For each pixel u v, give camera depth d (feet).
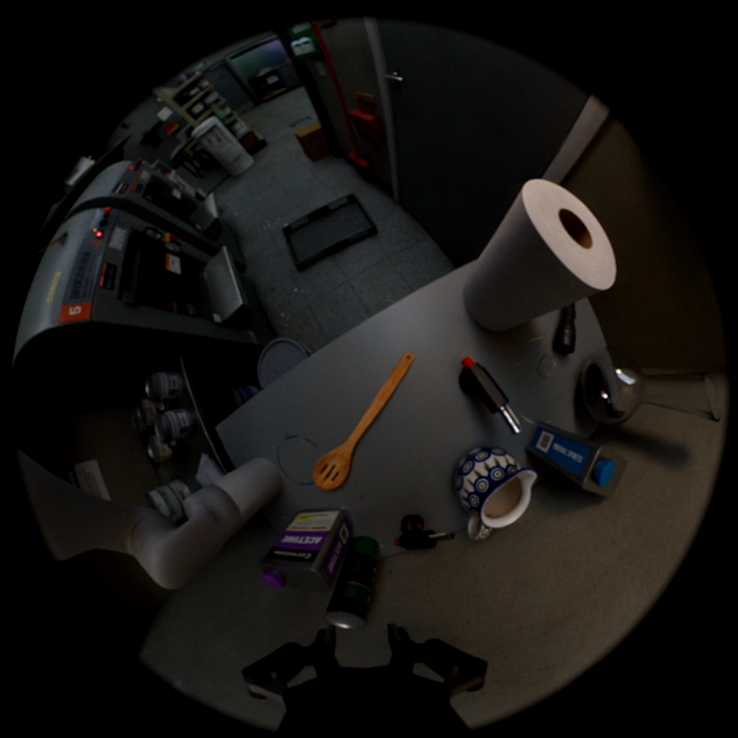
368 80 0.819
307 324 4.323
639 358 0.795
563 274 0.356
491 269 0.659
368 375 1.179
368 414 1.145
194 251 2.520
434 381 1.124
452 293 1.086
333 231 4.135
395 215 3.924
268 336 4.074
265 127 4.485
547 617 0.229
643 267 0.418
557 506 0.753
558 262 0.340
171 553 0.362
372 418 1.142
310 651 0.187
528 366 1.029
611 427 0.810
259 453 1.319
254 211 4.508
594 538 0.386
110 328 0.915
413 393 1.145
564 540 0.529
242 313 2.929
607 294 0.962
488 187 1.544
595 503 0.539
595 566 0.262
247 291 4.041
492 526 0.702
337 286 4.194
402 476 1.171
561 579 0.354
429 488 1.148
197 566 0.459
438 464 1.136
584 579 0.256
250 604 0.953
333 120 2.456
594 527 0.435
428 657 0.169
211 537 0.599
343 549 0.976
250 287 4.288
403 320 1.137
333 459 1.198
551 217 0.318
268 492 1.118
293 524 1.100
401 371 1.118
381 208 3.962
